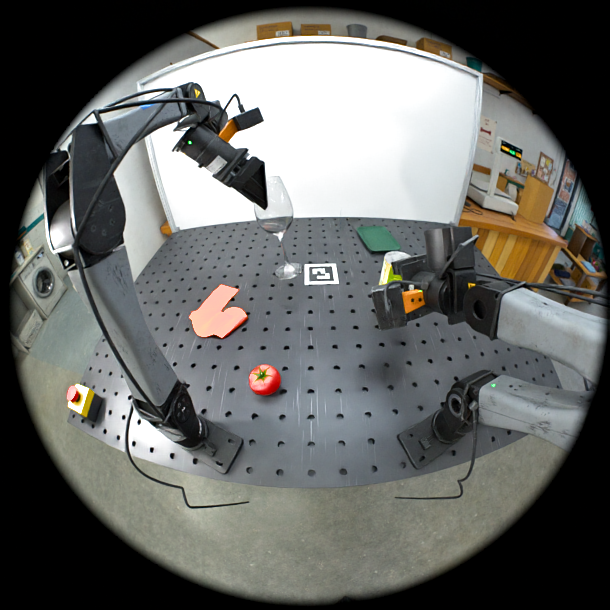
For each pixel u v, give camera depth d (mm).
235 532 741
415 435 333
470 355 444
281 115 621
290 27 1191
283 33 1258
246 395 413
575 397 102
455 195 806
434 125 602
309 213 912
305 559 644
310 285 638
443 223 908
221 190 823
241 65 459
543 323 134
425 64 416
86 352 1499
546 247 1017
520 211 1144
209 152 307
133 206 751
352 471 310
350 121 635
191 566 526
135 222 784
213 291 617
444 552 547
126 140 140
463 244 248
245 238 823
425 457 302
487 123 2005
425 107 555
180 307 583
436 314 536
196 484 917
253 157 334
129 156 641
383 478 296
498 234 1015
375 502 859
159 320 552
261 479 303
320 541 722
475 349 454
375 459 321
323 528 777
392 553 623
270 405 399
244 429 366
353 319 536
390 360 455
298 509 858
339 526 780
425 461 297
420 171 752
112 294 167
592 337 78
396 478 292
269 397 410
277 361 465
